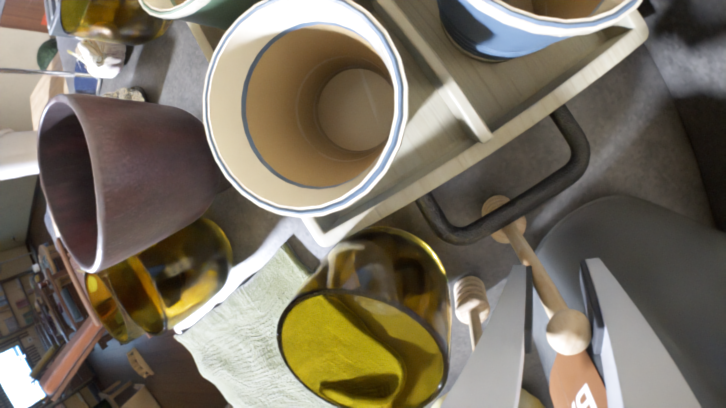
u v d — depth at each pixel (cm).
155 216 12.2
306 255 19.9
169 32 22.9
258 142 11.5
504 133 11.2
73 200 14.1
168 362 187.4
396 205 13.5
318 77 15.1
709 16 5.2
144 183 11.3
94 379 304.2
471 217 15.3
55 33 26.8
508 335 5.3
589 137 12.2
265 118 12.3
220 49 9.0
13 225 280.7
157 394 215.8
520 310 5.9
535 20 5.4
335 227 15.0
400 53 15.1
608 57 8.9
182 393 190.6
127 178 10.5
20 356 240.3
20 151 37.3
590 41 11.0
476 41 9.9
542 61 12.2
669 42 8.2
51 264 149.6
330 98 16.5
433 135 15.0
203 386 172.8
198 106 22.2
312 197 9.2
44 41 128.1
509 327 5.5
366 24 7.1
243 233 21.9
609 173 11.9
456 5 7.7
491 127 12.8
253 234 21.5
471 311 13.1
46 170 12.8
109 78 27.6
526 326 5.4
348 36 10.2
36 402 221.3
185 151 14.2
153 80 24.3
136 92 22.6
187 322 27.2
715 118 6.9
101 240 9.6
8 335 238.1
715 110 6.8
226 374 24.6
